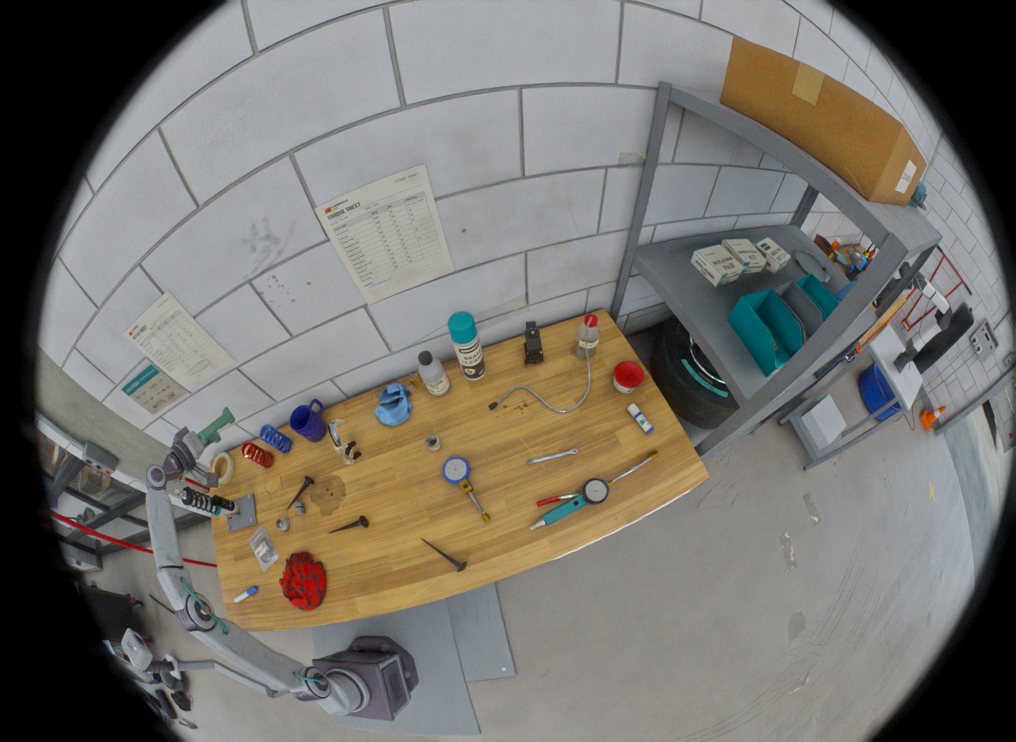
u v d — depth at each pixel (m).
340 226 0.514
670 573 1.430
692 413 1.041
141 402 0.491
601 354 0.977
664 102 0.464
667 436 0.850
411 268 0.674
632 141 0.574
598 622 1.336
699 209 0.823
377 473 0.818
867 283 0.275
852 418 1.760
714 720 0.955
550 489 0.795
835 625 1.079
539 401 0.909
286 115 0.291
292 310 0.609
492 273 0.785
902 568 1.100
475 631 1.318
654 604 1.359
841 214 1.082
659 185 0.707
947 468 1.360
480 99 0.414
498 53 0.344
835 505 1.478
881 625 0.935
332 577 0.679
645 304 1.169
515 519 0.762
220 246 0.398
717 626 1.256
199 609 0.257
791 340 0.658
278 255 0.490
